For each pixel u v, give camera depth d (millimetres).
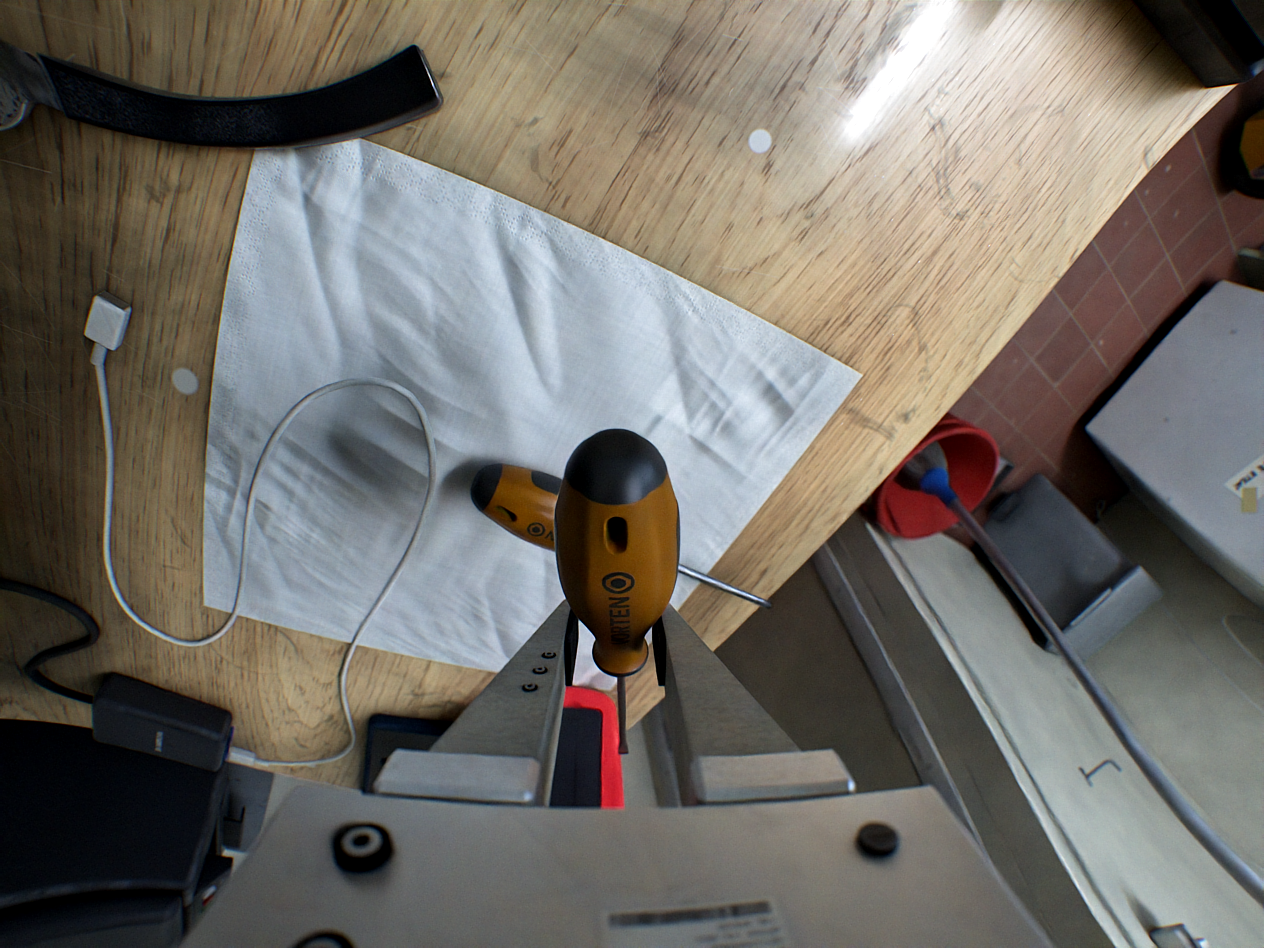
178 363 207
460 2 151
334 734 400
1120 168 219
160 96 136
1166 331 1259
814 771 93
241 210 176
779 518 328
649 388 258
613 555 137
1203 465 1067
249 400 224
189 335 201
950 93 192
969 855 66
